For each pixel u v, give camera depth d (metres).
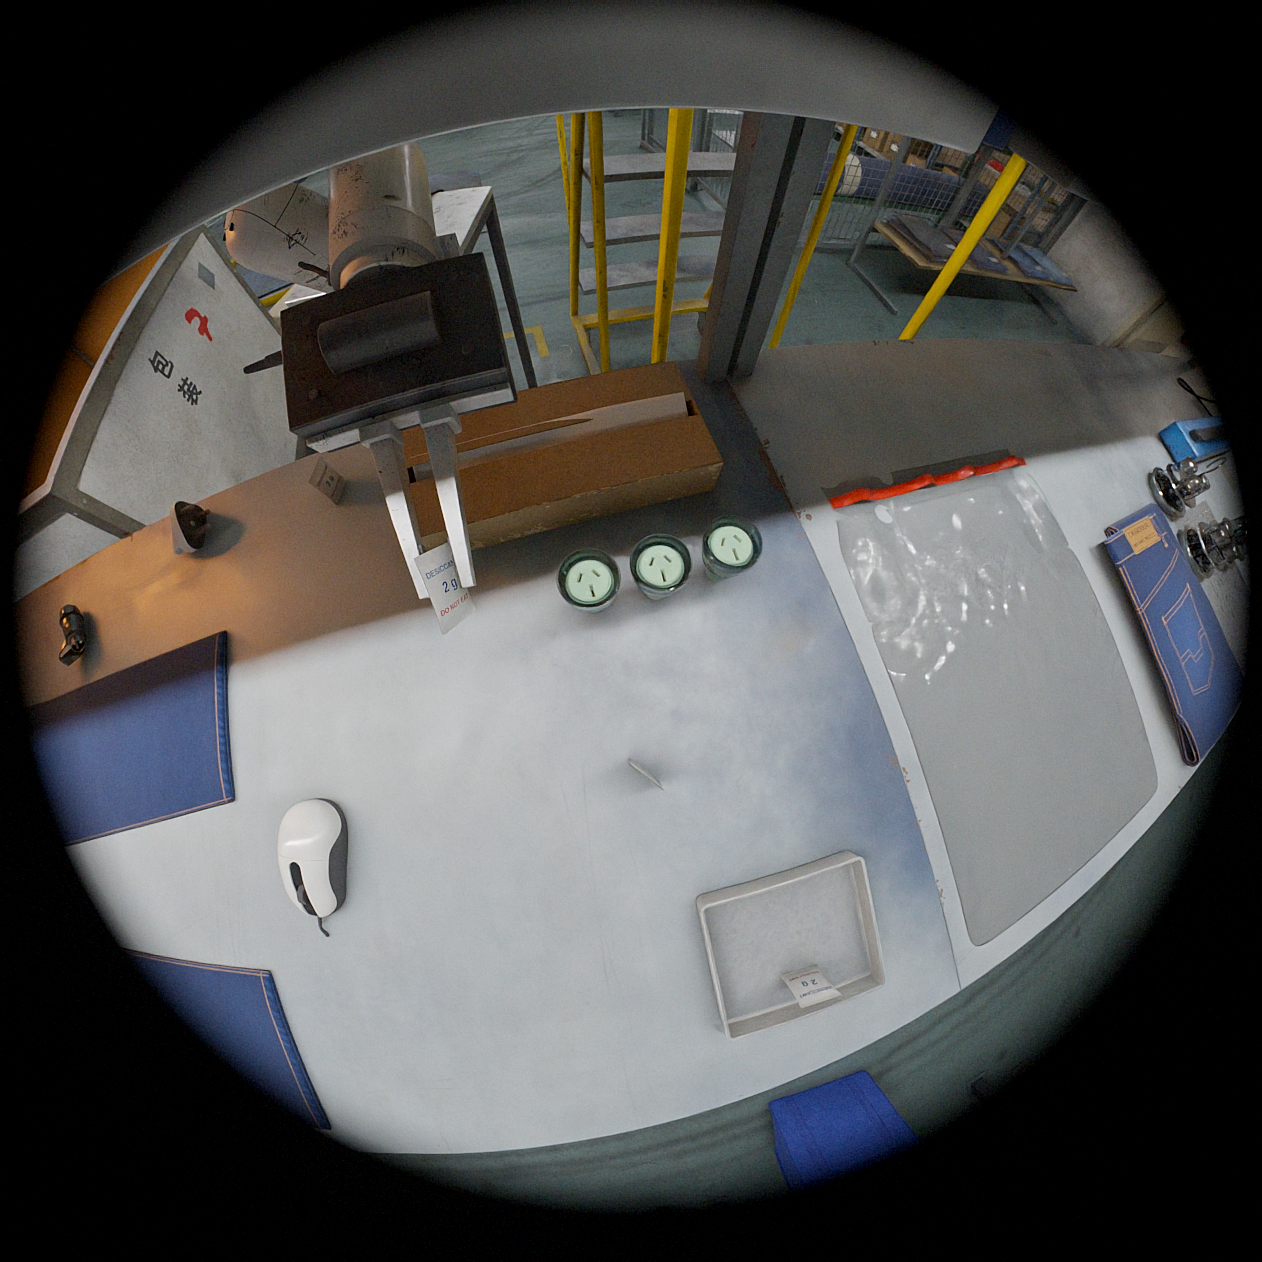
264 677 0.349
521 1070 0.249
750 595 0.388
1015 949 0.277
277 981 0.257
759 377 0.480
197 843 0.291
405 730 0.341
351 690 0.350
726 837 0.320
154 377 0.595
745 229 0.292
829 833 0.321
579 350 1.551
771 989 0.276
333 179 0.180
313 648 0.360
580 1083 0.247
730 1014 0.269
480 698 0.352
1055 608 0.393
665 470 0.372
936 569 0.403
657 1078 0.250
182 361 0.677
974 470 0.449
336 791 0.320
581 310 1.637
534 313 1.628
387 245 0.189
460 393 0.220
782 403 0.467
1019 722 0.351
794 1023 0.267
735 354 0.447
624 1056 0.258
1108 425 0.511
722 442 0.445
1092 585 0.406
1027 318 1.883
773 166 0.240
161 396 0.618
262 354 1.002
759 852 0.317
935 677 0.366
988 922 0.288
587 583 0.319
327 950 0.273
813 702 0.357
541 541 0.401
